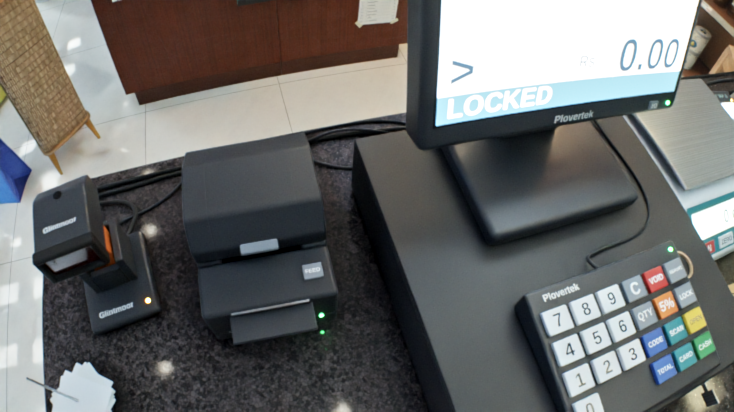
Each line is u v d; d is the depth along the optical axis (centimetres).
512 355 44.1
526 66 40.9
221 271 49.0
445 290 47.5
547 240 51.5
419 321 46.6
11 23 116.8
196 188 48.1
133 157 177.5
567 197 51.4
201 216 46.4
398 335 55.4
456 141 44.2
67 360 49.9
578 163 54.3
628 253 51.2
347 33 197.2
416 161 56.2
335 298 49.7
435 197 53.6
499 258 49.9
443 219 52.1
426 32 36.4
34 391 124.8
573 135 56.8
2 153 152.5
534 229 49.6
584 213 50.8
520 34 38.6
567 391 40.0
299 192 48.6
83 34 221.0
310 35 192.3
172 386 49.9
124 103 193.3
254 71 199.4
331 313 53.6
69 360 49.9
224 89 200.0
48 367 49.0
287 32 187.3
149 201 63.0
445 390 42.9
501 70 40.4
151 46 170.2
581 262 50.2
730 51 153.4
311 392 51.1
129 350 51.6
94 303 52.3
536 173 53.0
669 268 46.1
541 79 42.4
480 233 51.4
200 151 52.7
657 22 41.8
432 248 50.1
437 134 43.0
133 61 172.8
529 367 43.5
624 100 47.6
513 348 44.5
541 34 39.2
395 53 215.2
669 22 42.2
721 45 212.5
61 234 39.4
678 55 45.6
